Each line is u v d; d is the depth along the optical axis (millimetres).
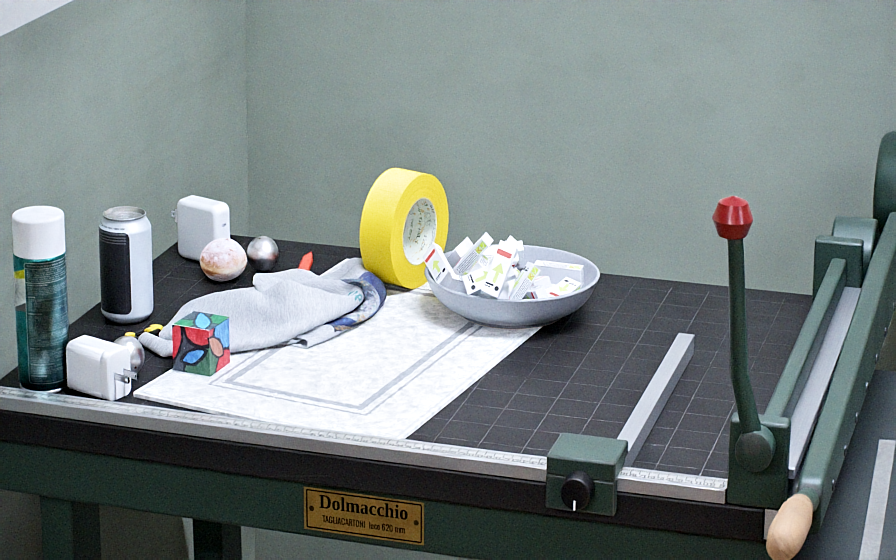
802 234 3533
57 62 3069
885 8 3411
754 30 3477
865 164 3477
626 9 3526
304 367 2809
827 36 3447
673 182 3572
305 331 2881
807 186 3512
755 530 2454
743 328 2380
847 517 2591
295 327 2873
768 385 2775
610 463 2467
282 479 2603
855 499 2636
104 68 3213
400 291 3067
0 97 2919
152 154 3398
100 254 2944
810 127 3488
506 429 2647
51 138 3070
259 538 3935
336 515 2616
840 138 3479
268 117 3740
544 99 3599
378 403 2704
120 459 2680
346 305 2927
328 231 3759
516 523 2555
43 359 2720
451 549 2585
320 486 2613
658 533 2509
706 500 2462
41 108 3034
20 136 2982
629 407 2710
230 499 2651
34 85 3009
